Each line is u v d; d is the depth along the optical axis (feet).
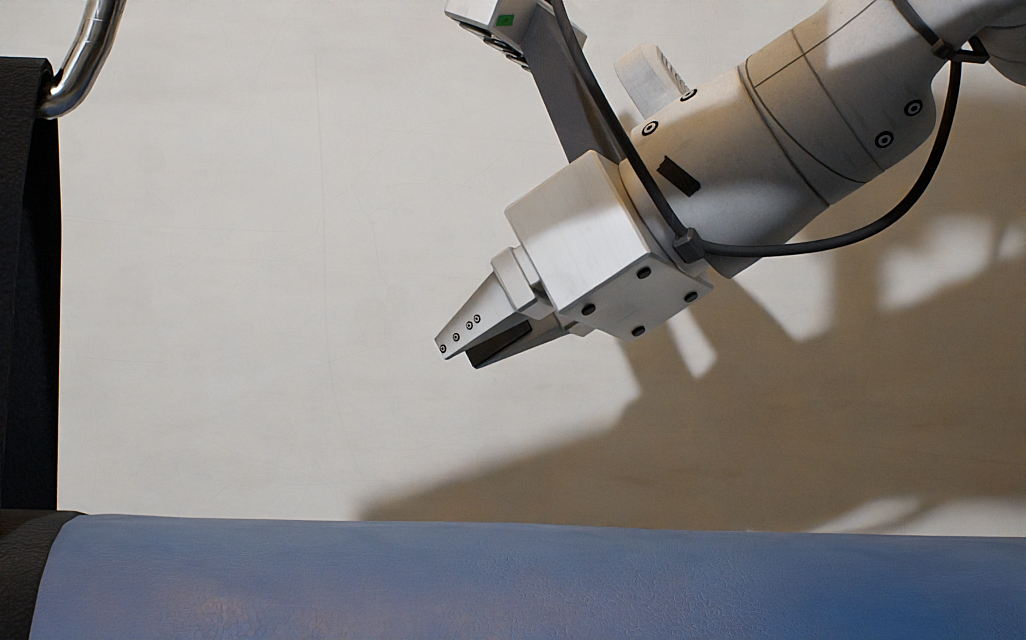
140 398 3.250
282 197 3.293
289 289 3.283
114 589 1.739
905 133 2.544
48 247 2.131
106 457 3.239
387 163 3.311
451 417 3.288
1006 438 3.361
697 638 1.744
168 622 1.711
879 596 1.811
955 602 1.807
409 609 1.749
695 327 3.332
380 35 3.326
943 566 1.873
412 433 3.281
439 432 3.285
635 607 1.771
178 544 1.822
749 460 3.323
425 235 3.307
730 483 3.318
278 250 3.286
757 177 2.552
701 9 3.373
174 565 1.781
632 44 3.359
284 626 1.718
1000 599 1.815
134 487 3.239
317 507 3.260
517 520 3.285
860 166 2.563
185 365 3.260
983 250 3.382
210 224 3.280
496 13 2.697
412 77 3.325
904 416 3.350
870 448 3.341
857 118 2.519
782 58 2.561
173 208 3.277
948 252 3.377
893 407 3.349
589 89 2.544
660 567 1.835
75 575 1.754
